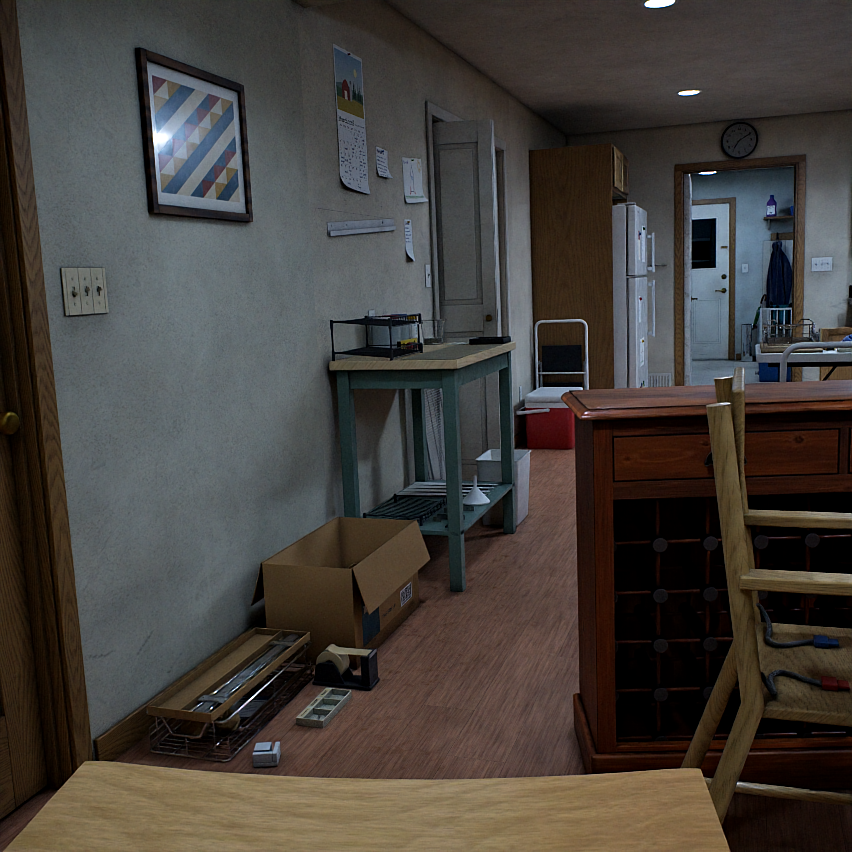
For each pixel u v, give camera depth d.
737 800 2.119
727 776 1.355
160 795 0.999
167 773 1.043
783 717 1.350
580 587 2.377
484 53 5.252
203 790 1.011
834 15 4.765
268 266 3.203
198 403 2.800
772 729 2.257
